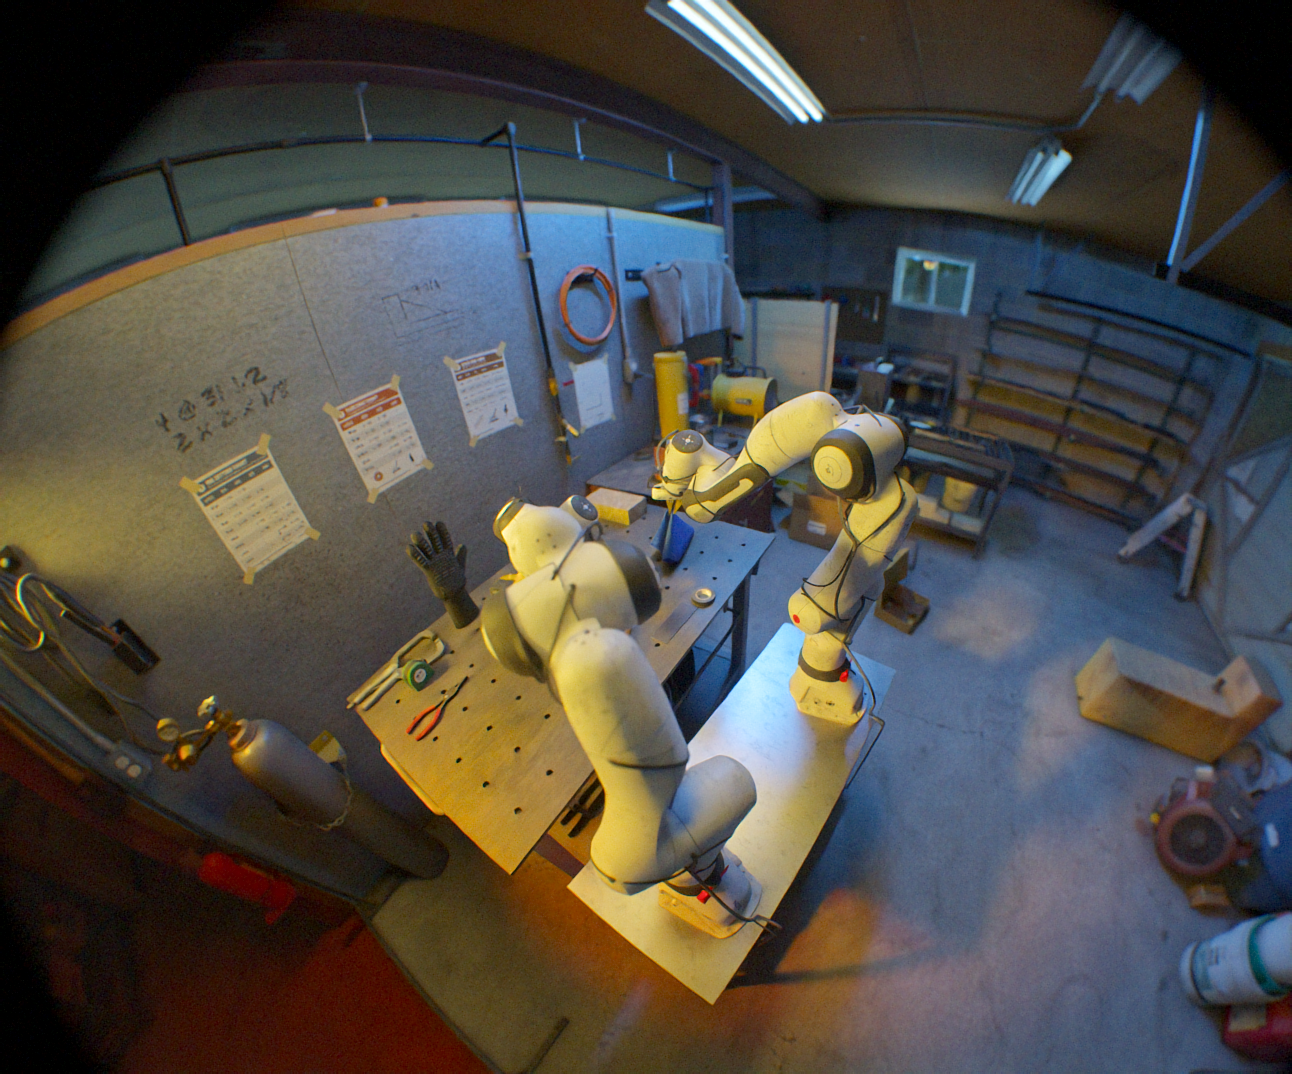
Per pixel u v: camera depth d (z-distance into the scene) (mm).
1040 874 1201
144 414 408
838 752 943
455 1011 995
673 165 1926
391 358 869
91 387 291
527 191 2047
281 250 503
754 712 1044
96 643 417
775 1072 880
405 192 1457
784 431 660
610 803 458
